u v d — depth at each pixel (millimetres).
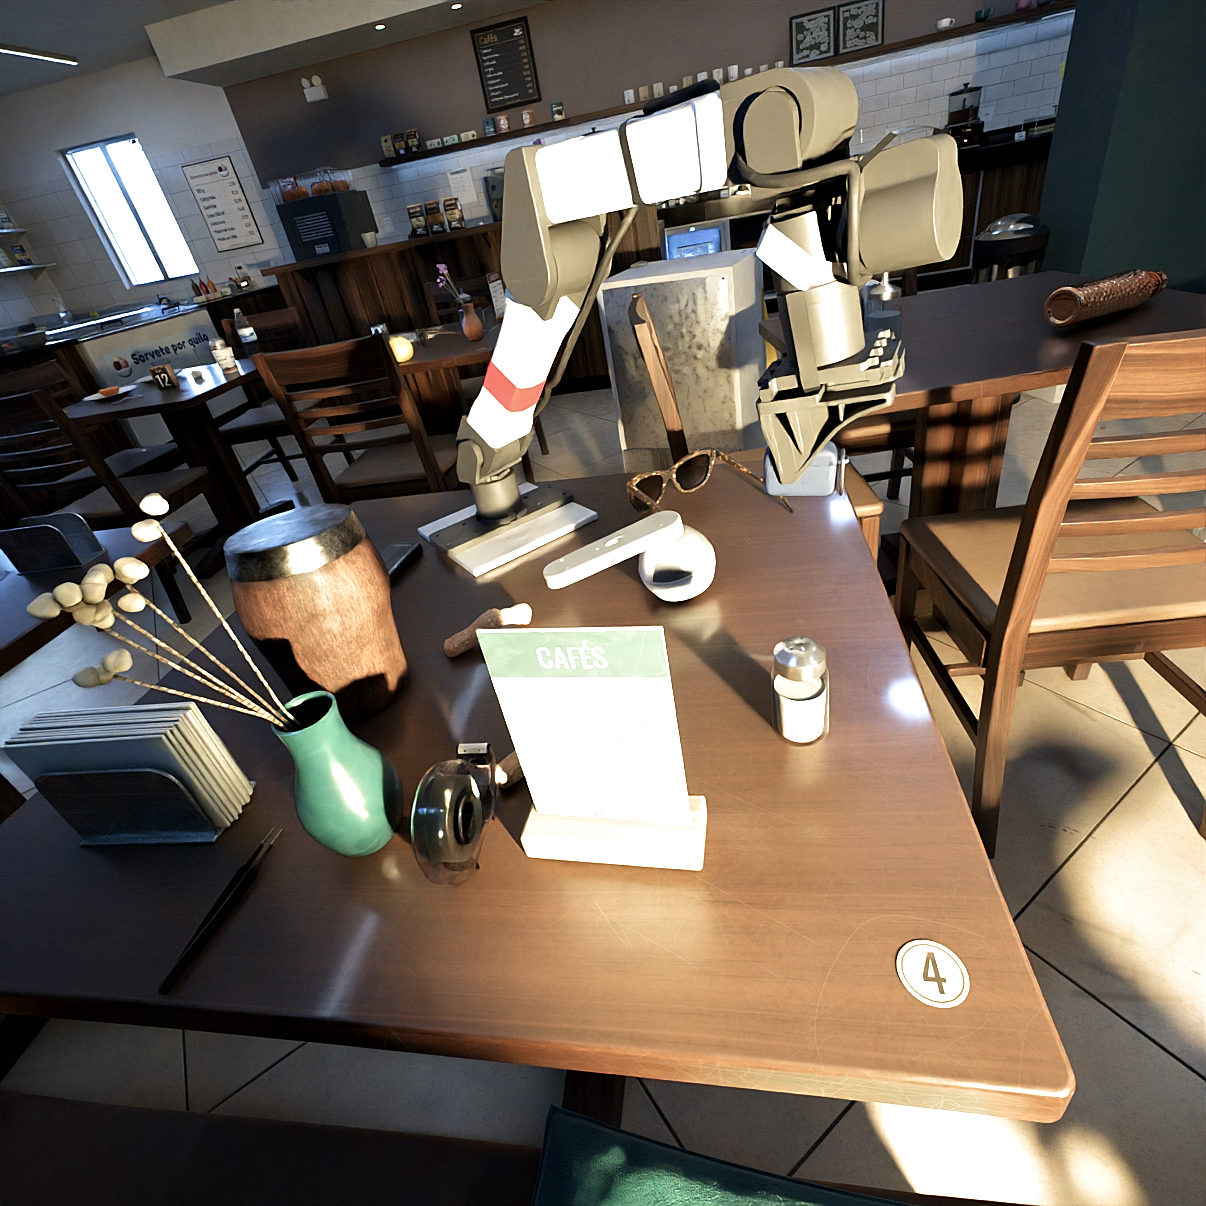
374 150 5713
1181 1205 763
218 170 5955
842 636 578
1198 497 2017
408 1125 957
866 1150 847
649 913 390
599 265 602
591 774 407
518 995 361
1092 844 1141
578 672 361
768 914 376
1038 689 1465
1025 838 1171
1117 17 2231
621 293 2191
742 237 5701
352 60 5380
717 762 481
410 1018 360
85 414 2392
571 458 3269
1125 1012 928
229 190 6035
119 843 508
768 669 558
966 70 4916
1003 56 4849
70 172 6210
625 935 380
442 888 428
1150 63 2239
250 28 4791
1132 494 796
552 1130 500
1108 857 1117
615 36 5072
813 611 617
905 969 339
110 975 415
